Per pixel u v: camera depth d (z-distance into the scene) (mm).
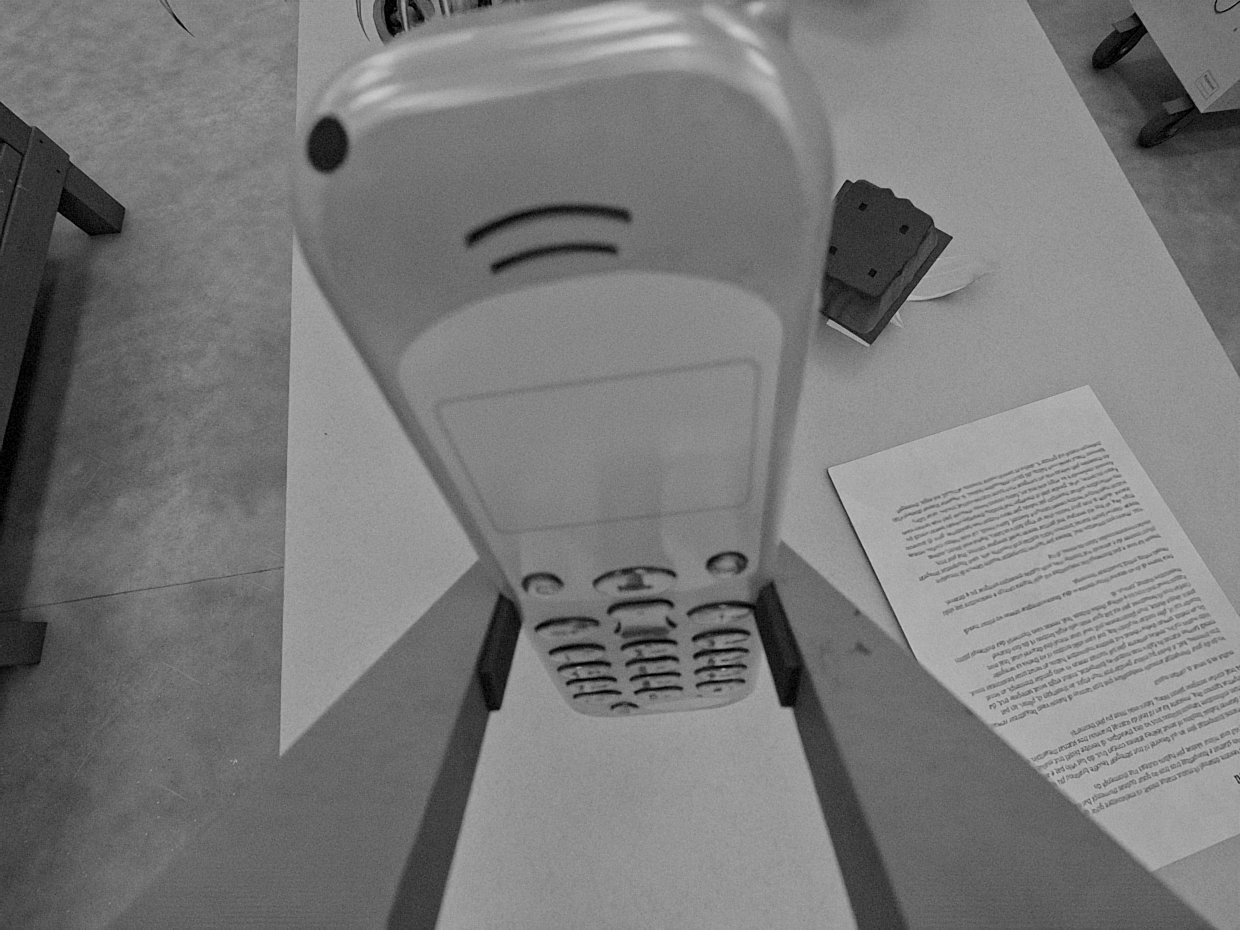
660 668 105
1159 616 335
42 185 1264
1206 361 390
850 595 338
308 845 52
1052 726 315
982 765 56
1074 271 413
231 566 1205
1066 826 51
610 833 298
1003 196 435
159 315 1398
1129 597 338
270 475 1270
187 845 1042
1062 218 428
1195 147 1600
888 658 70
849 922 286
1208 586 341
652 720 315
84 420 1308
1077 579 341
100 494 1252
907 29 492
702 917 286
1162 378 386
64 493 1252
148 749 1092
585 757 309
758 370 53
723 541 75
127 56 1678
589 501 67
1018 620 333
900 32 491
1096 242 422
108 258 1450
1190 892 291
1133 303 405
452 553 344
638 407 56
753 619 93
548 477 64
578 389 54
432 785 57
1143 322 400
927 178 440
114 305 1406
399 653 74
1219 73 1383
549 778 306
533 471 63
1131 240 422
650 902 288
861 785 55
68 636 1157
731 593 86
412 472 360
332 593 336
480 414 56
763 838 298
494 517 69
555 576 80
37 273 1228
